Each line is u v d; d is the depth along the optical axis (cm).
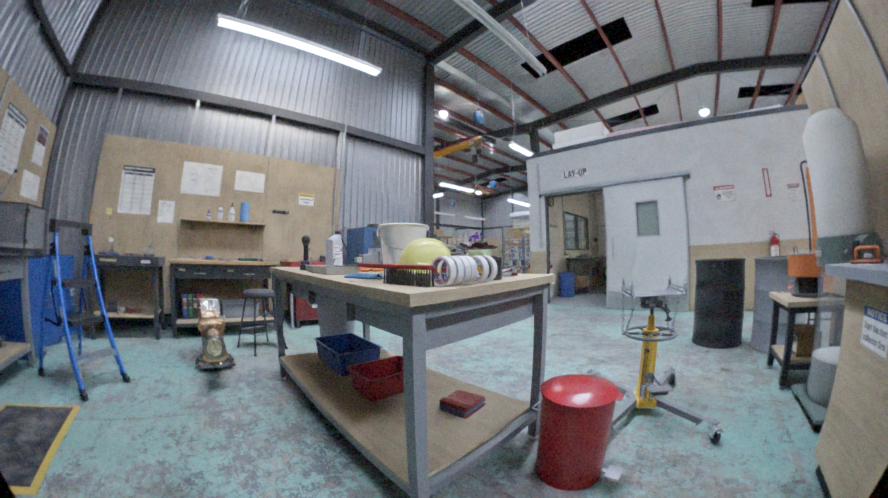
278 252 390.9
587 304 522.6
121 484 49.4
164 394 129.1
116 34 211.8
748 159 303.6
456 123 963.3
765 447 66.5
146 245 260.5
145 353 180.4
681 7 427.8
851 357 36.9
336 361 176.4
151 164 266.2
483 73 747.7
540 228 579.5
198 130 322.5
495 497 88.8
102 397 95.8
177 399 129.0
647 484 78.0
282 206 399.1
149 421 96.8
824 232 77.8
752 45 432.9
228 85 348.4
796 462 47.3
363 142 522.3
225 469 85.2
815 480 32.8
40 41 89.3
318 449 116.8
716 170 344.1
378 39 552.8
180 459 80.2
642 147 436.8
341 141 474.8
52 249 92.2
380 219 540.2
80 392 83.5
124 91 235.5
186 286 294.8
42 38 90.5
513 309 125.4
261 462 97.3
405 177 584.6
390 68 570.3
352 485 94.1
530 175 604.7
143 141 256.4
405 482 79.9
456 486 97.0
